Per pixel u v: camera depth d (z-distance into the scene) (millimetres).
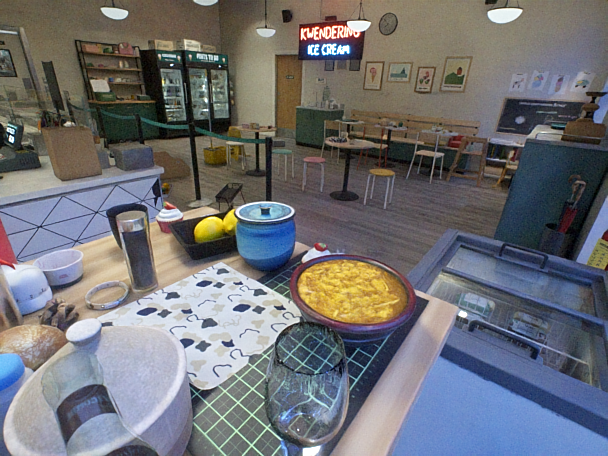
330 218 3674
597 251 1233
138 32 7267
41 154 2112
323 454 346
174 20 7820
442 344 528
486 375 743
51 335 428
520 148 5493
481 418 790
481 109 5687
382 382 437
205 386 410
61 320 497
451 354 782
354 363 461
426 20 5778
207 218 755
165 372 309
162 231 831
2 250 554
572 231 2471
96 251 728
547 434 701
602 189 2291
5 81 5829
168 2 7592
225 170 5418
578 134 2425
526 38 5021
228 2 8417
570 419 659
